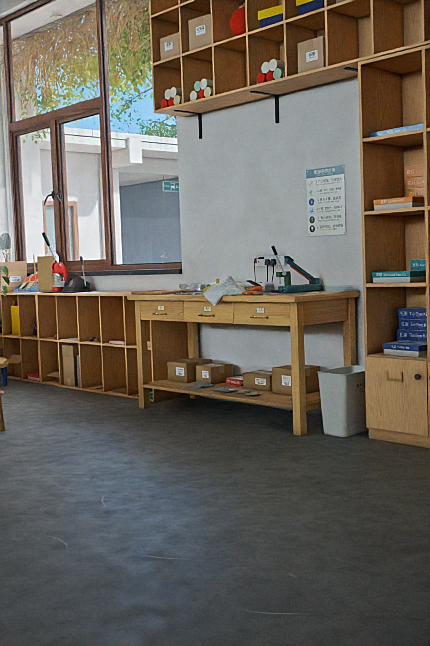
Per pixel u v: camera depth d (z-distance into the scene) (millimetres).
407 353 4311
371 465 3916
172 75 5870
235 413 5378
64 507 3413
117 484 3741
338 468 3883
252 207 5548
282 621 2264
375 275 4421
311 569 2635
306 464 3980
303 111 5159
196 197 5956
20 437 4861
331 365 5143
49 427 5133
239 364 5753
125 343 6128
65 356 6799
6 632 2258
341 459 4053
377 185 4471
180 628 2243
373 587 2474
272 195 5406
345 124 4927
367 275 4429
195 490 3596
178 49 5588
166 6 5816
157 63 5707
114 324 6433
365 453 4159
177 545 2904
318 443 4421
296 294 4739
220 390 5255
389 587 2469
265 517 3184
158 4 5765
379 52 4422
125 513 3300
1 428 5058
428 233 4117
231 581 2560
